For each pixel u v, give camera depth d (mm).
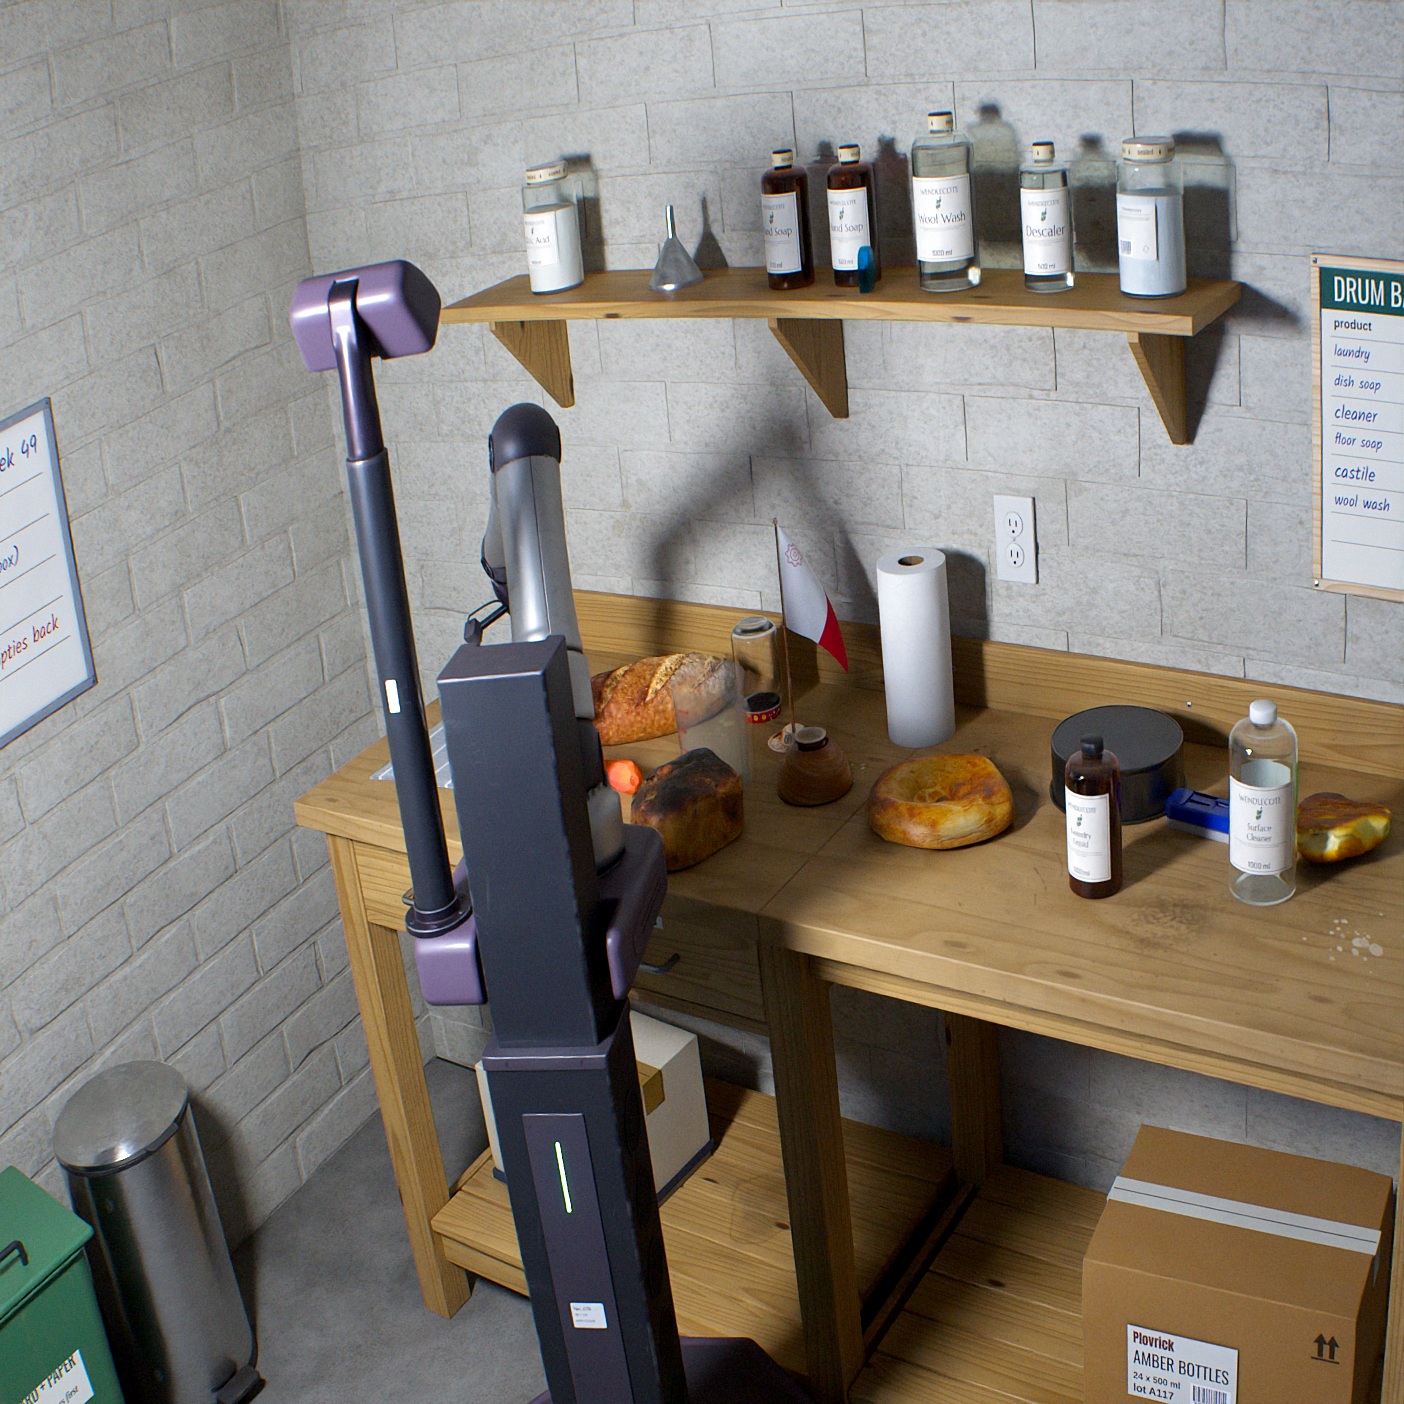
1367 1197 2456
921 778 2513
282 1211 3445
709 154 2669
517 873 1939
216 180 2921
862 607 2849
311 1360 3068
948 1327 2741
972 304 2304
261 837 3299
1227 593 2517
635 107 2702
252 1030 3333
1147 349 2268
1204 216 2318
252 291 3064
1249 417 2402
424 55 2871
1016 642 2728
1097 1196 2971
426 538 3298
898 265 2583
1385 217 2190
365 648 3505
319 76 3010
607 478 3016
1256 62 2195
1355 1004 2013
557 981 1989
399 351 1830
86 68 2575
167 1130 2770
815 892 2343
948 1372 2659
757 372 2780
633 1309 2144
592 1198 2081
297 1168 3494
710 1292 2855
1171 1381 2426
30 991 2788
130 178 2726
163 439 2917
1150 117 2301
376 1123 3683
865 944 2236
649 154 2726
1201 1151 2584
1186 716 2602
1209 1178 2530
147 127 2737
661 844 2196
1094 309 2224
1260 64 2193
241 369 3069
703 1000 2483
